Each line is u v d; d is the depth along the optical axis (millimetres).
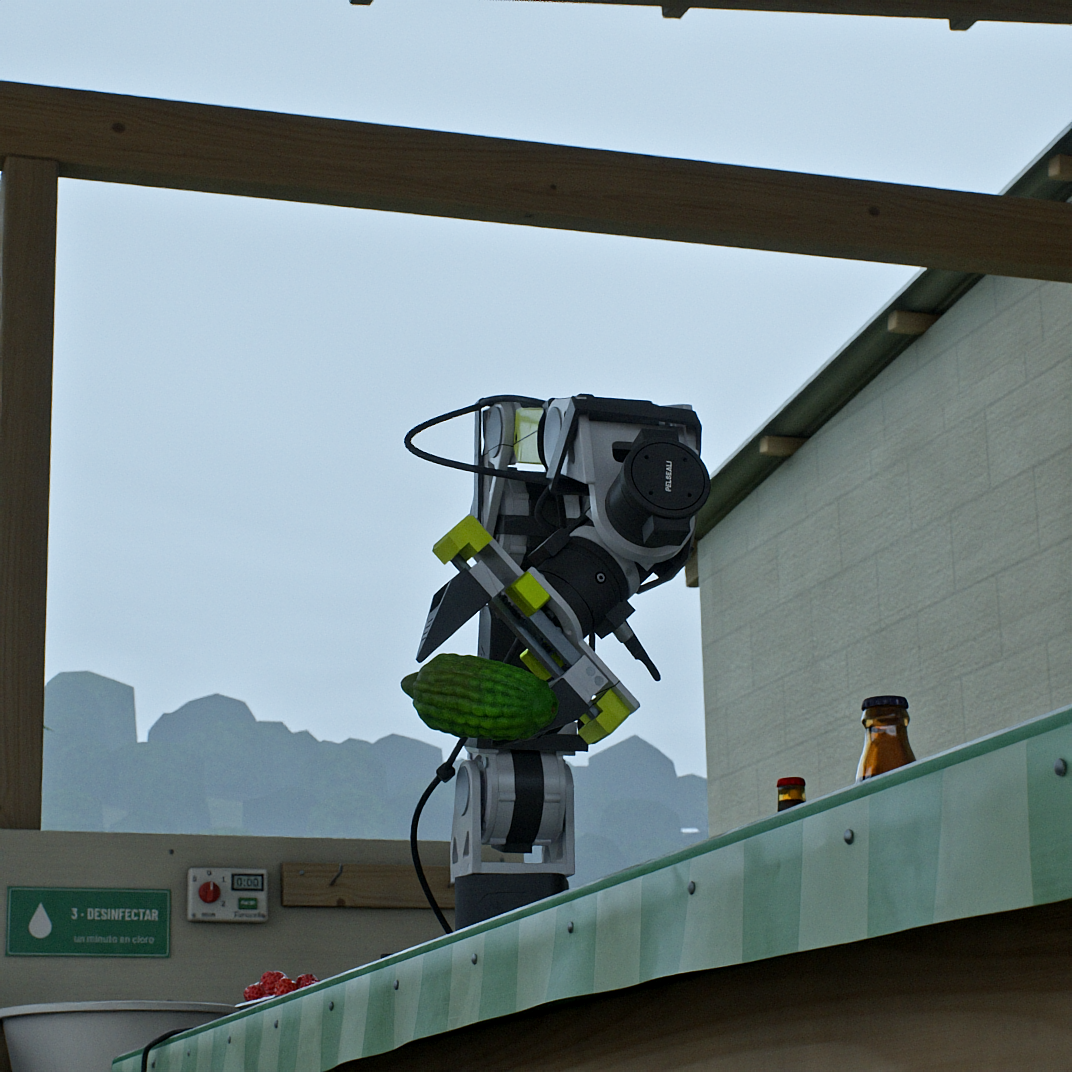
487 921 1425
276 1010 1877
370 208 4661
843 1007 1146
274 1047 1864
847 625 6668
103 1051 3577
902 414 6444
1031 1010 990
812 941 1009
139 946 4095
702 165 4825
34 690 4173
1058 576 5667
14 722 4149
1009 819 874
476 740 1860
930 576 6244
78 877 4094
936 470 6249
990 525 5975
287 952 4170
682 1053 1320
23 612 4199
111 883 4109
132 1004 3572
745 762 7240
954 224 4971
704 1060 1292
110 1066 3576
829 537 6805
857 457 6676
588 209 4725
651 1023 1363
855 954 1138
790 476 7071
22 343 4314
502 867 1859
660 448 1613
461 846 1883
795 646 6968
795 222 4858
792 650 6984
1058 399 5715
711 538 7583
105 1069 3576
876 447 6572
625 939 1212
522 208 4683
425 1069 1751
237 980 4133
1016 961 1003
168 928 4116
